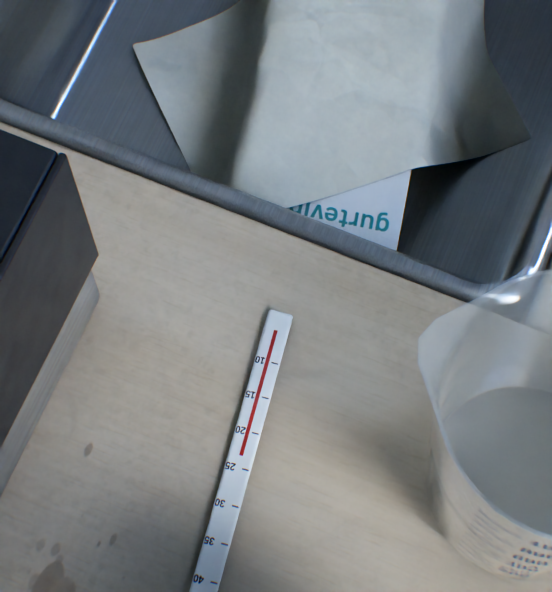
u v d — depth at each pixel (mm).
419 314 718
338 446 693
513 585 668
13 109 761
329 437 694
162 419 698
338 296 722
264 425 697
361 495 684
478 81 939
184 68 950
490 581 669
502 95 941
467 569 671
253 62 897
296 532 677
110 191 744
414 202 914
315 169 847
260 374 700
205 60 952
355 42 880
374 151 852
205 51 954
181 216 738
